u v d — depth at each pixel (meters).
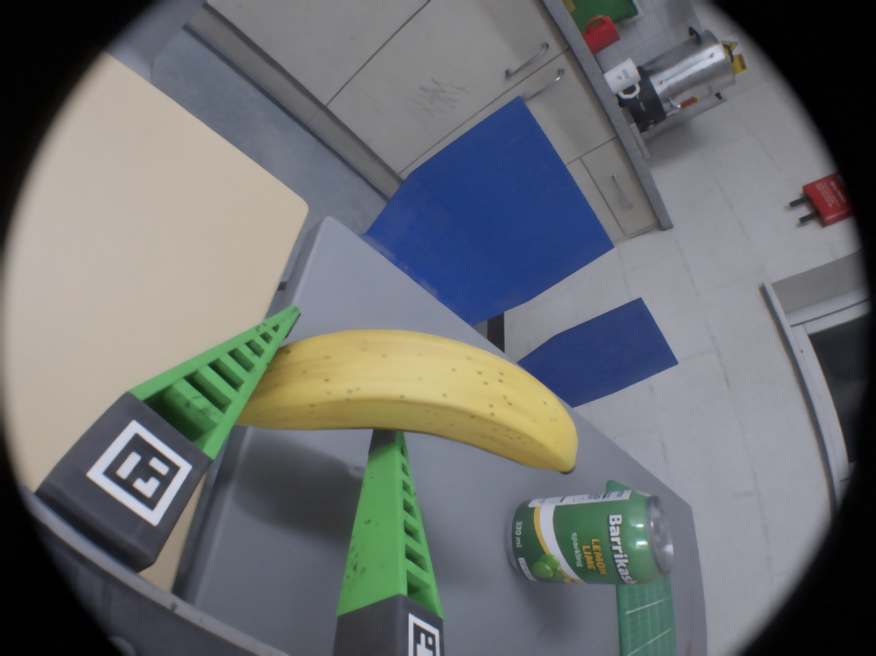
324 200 1.311
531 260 0.759
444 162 0.601
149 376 0.150
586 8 1.121
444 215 0.681
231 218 0.202
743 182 1.317
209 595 0.140
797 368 0.961
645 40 1.383
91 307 0.139
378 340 0.134
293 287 0.230
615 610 0.420
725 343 1.137
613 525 0.245
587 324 0.861
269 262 0.213
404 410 0.135
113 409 0.059
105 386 0.136
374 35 1.033
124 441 0.058
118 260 0.152
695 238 1.367
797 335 1.161
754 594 0.794
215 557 0.147
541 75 1.088
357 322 0.251
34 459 0.109
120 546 0.051
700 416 1.098
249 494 0.167
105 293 0.145
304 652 0.159
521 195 0.655
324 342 0.133
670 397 1.186
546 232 0.712
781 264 1.106
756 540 0.855
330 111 1.305
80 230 0.142
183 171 0.187
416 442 0.258
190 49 1.042
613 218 1.502
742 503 0.919
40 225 0.129
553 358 0.970
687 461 1.067
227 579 0.148
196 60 1.051
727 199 1.338
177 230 0.177
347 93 1.188
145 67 0.446
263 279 0.207
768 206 1.211
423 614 0.098
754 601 0.785
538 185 0.641
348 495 0.206
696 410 1.113
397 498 0.125
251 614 0.149
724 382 1.091
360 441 0.223
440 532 0.249
